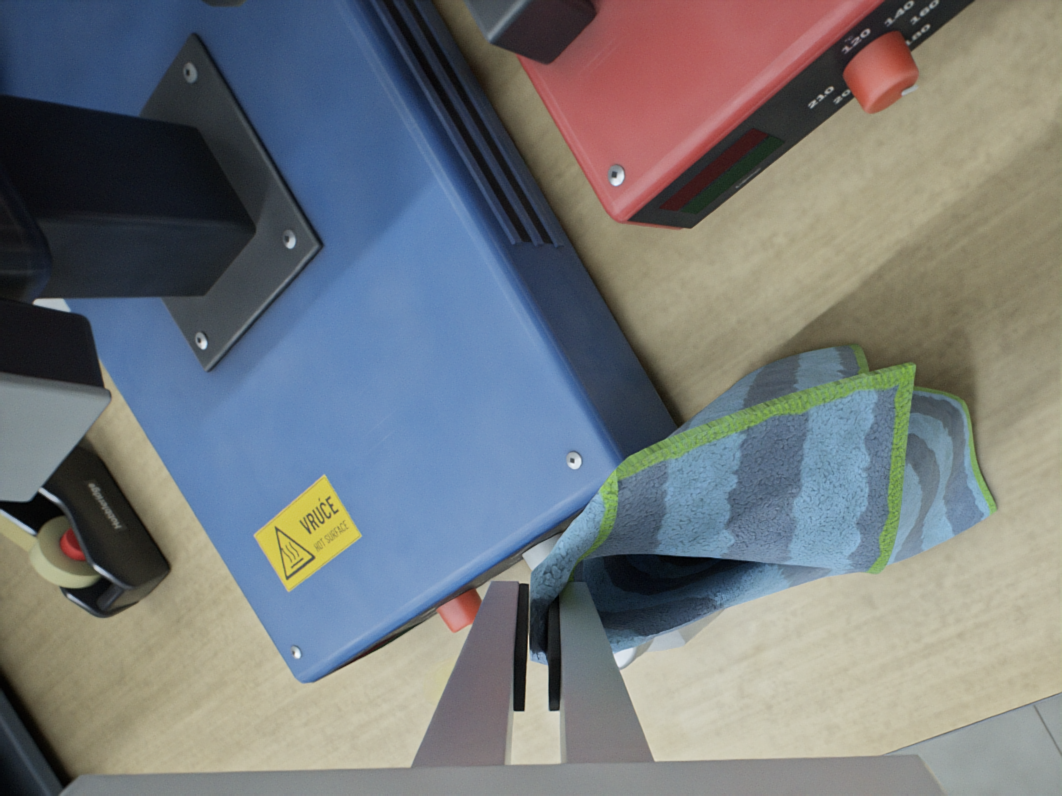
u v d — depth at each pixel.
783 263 0.410
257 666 0.666
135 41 0.425
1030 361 0.378
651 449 0.153
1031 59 0.346
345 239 0.407
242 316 0.443
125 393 0.506
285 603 0.501
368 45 0.373
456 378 0.404
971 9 0.349
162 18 0.414
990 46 0.350
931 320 0.390
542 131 0.441
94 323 0.499
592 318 0.417
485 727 0.115
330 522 0.466
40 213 0.337
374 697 0.621
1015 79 0.350
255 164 0.411
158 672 0.724
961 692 0.436
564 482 0.396
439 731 0.114
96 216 0.356
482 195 0.386
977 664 0.428
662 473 0.159
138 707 0.752
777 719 0.485
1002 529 0.404
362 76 0.377
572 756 0.110
